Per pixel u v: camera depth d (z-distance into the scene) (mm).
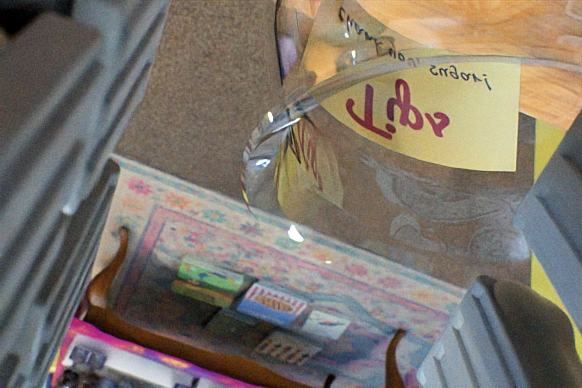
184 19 1589
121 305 3096
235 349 3238
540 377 78
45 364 69
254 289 2575
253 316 2878
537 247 83
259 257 2442
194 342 3280
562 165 82
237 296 2750
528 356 81
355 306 2596
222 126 1884
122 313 3173
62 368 2606
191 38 1634
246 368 2393
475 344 89
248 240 2359
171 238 2468
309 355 3033
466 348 92
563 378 79
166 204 2280
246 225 2280
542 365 80
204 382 2326
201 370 2289
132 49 54
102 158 58
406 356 2875
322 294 2573
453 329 95
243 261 2494
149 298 2961
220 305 2768
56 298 65
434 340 2690
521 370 79
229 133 1903
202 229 2366
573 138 82
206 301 2765
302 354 3041
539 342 83
